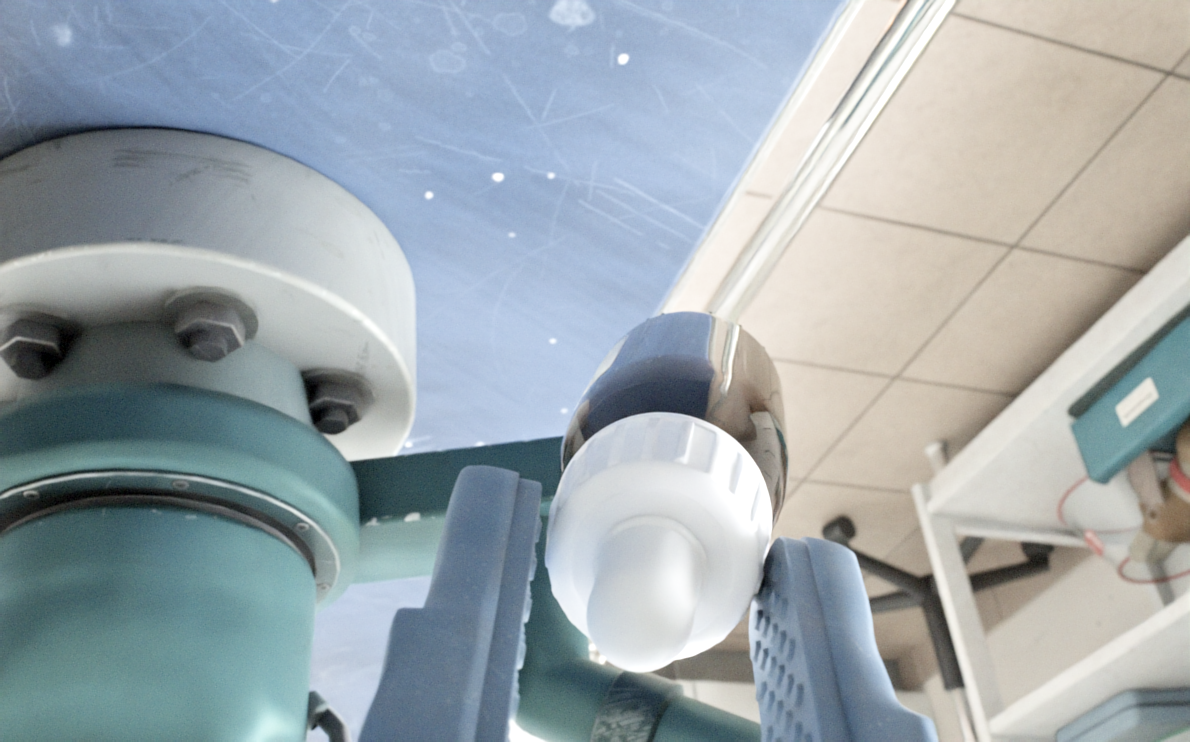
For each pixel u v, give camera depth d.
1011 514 1.993
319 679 0.677
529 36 0.338
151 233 0.327
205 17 0.323
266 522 0.339
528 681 0.344
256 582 0.320
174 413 0.317
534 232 0.403
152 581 0.303
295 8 0.324
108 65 0.332
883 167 1.483
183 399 0.321
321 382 0.376
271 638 0.316
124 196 0.334
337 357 0.370
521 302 0.431
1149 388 1.623
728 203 0.457
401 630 0.131
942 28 1.319
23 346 0.338
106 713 0.293
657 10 0.336
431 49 0.339
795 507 2.151
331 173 0.372
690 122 0.370
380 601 0.608
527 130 0.366
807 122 1.410
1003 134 1.458
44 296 0.335
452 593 0.139
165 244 0.327
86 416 0.313
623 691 0.336
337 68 0.341
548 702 0.341
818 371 1.820
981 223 1.585
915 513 2.214
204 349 0.340
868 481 2.102
